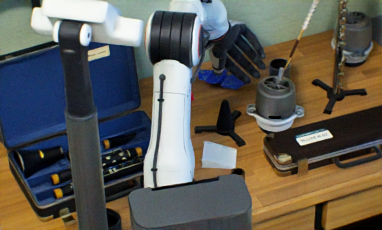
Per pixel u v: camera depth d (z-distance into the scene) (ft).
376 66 9.439
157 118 6.501
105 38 5.538
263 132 8.730
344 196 8.348
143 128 8.708
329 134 8.387
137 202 5.735
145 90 9.233
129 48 8.511
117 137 8.562
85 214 6.009
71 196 7.905
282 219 8.212
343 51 8.809
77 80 5.461
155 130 6.524
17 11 8.558
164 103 6.461
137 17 9.052
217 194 5.772
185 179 6.548
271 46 9.730
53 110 8.517
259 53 8.527
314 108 8.972
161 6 9.086
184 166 6.518
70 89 5.503
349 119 8.536
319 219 8.463
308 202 8.120
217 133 8.734
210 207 5.690
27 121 8.451
